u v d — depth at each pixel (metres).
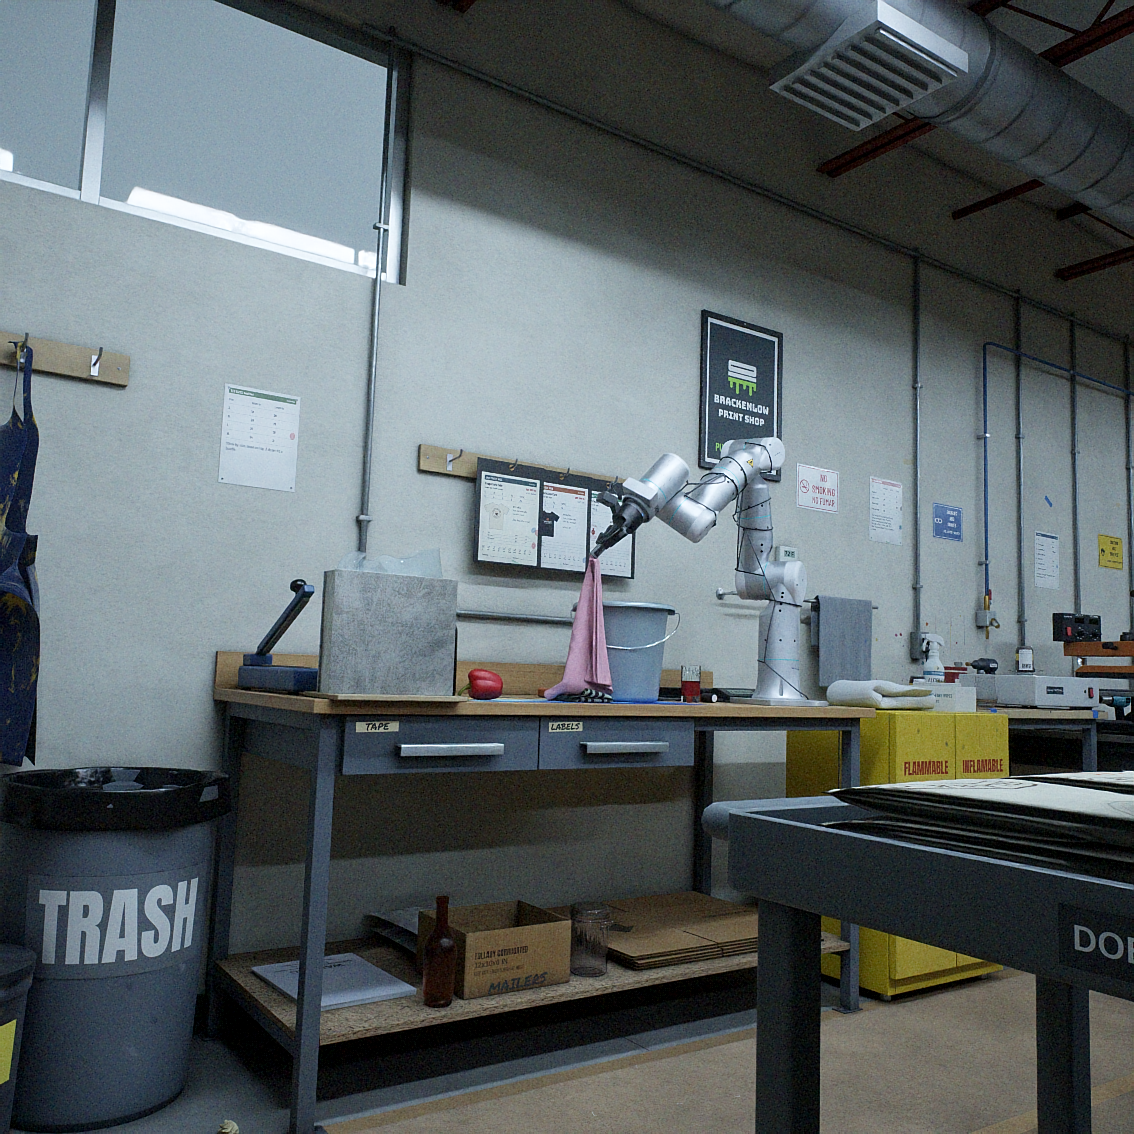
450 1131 2.150
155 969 2.175
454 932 2.448
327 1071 2.446
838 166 4.276
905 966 3.104
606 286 3.605
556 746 2.482
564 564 3.354
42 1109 2.075
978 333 4.874
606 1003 3.028
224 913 2.662
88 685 2.571
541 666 3.321
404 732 2.258
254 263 2.888
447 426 3.204
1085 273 5.244
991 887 0.655
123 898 2.133
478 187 3.331
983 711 3.690
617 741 2.588
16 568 2.371
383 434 3.078
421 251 3.195
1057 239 5.337
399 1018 2.250
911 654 4.413
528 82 3.474
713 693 3.242
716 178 3.951
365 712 2.189
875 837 0.742
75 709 2.550
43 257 2.580
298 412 2.930
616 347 3.612
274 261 2.922
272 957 2.683
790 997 0.819
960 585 4.657
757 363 3.997
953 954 3.238
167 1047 2.208
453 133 3.291
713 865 3.702
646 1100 2.343
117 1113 2.117
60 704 2.532
